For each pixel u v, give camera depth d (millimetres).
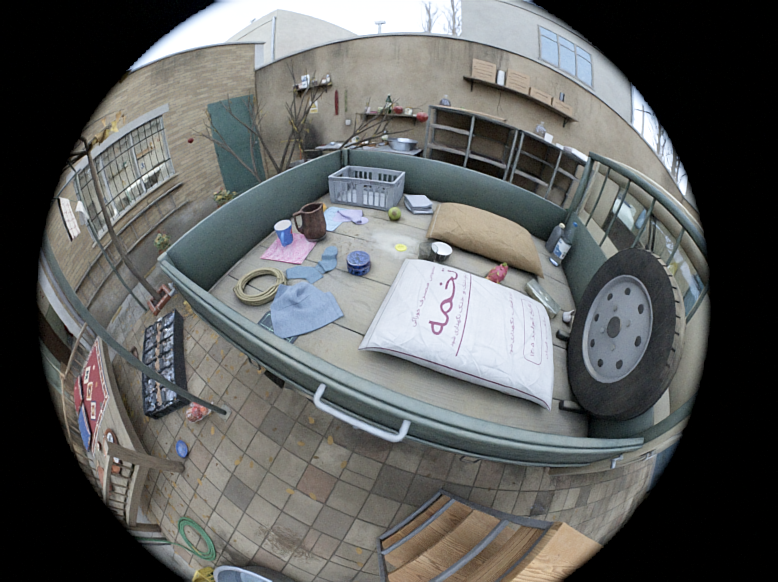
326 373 305
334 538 633
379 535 660
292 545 549
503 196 1157
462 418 258
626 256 323
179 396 973
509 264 930
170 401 917
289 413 1150
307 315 724
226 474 799
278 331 688
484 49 939
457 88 1624
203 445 891
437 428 256
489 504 729
